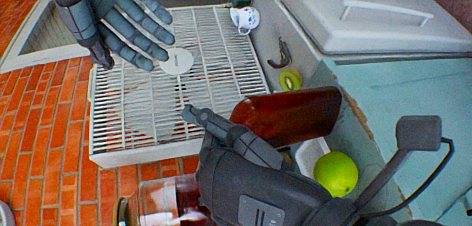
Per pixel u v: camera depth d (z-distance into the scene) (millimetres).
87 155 666
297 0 435
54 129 699
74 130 710
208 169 191
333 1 430
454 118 352
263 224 164
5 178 558
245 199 170
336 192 288
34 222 507
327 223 128
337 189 285
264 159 179
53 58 904
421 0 616
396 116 331
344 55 422
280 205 155
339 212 131
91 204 579
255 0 636
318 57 405
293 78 447
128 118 546
